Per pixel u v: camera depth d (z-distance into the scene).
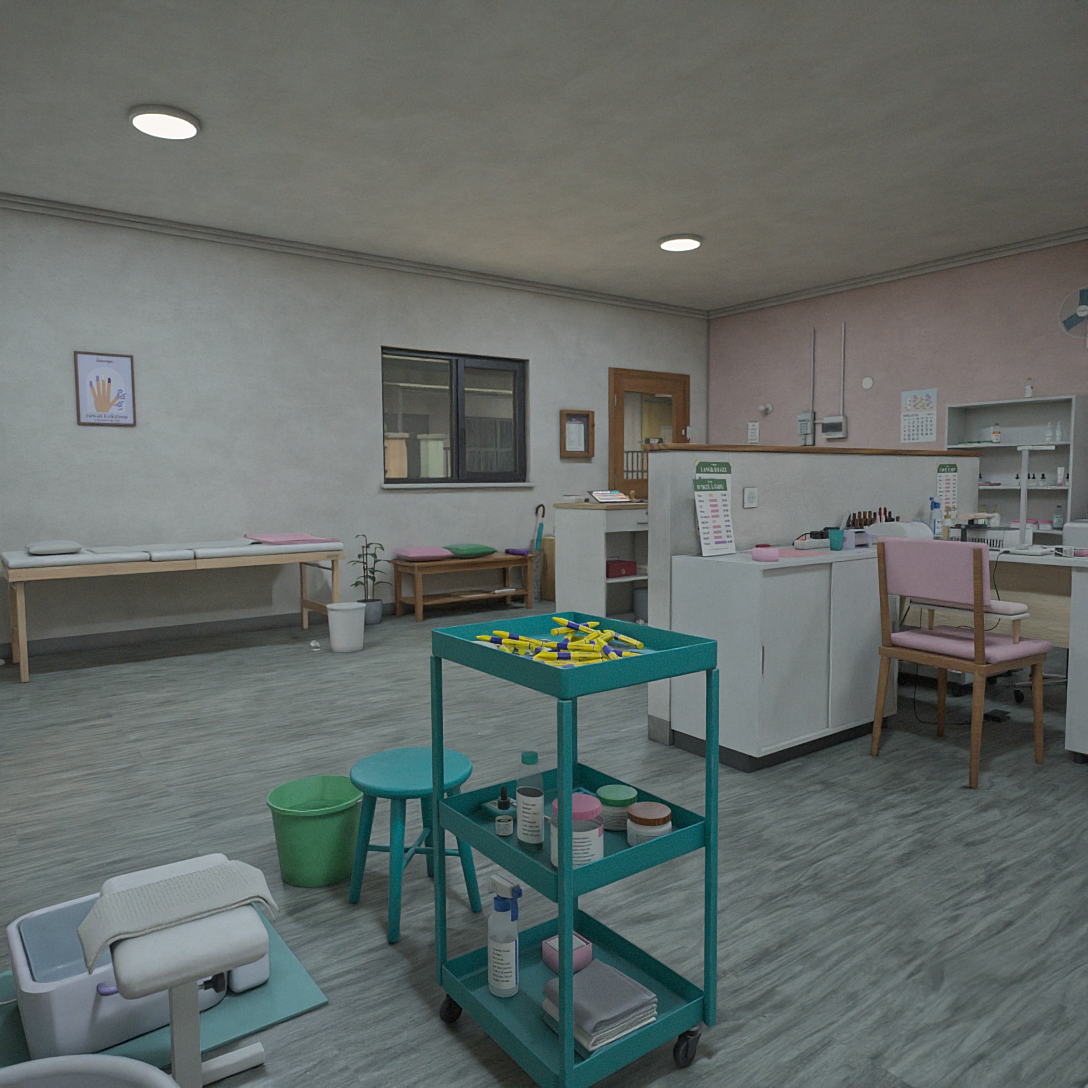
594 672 1.275
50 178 4.563
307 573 6.053
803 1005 1.660
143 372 5.326
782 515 3.616
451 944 1.887
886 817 2.571
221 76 3.427
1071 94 3.646
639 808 1.496
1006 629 3.336
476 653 1.437
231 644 5.366
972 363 6.305
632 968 1.666
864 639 3.289
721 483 3.264
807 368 7.492
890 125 3.954
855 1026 1.596
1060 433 5.664
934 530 4.214
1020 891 2.108
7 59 3.276
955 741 3.301
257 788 2.852
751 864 2.266
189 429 5.512
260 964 1.707
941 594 2.900
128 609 5.352
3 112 3.745
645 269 6.653
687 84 3.526
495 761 3.107
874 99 3.680
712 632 3.065
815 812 2.614
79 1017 1.492
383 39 3.148
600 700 3.949
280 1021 1.619
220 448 5.637
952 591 2.863
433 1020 1.623
